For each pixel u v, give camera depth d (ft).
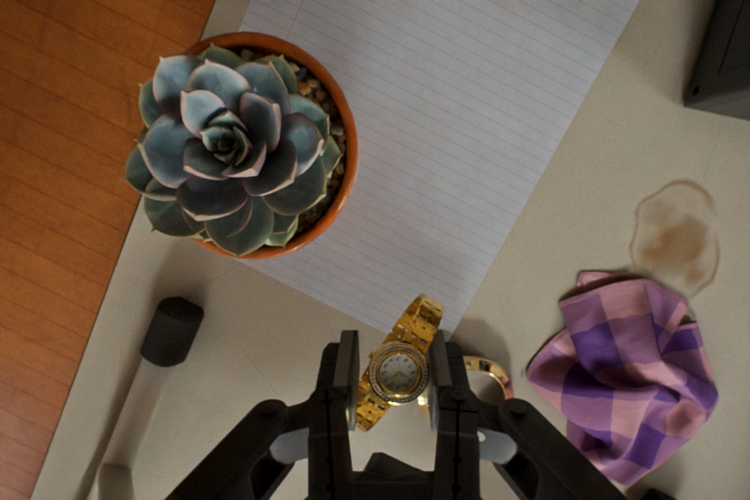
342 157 0.853
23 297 3.874
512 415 0.485
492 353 1.195
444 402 0.504
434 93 1.075
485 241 1.137
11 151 3.628
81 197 3.670
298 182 0.774
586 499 0.397
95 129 3.555
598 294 1.130
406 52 1.061
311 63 0.787
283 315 1.207
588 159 1.085
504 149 1.091
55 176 3.648
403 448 1.264
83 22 3.401
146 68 3.441
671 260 1.119
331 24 1.058
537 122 1.075
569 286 1.148
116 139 3.561
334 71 1.079
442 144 1.097
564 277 1.144
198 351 1.242
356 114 1.095
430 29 1.048
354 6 1.048
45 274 3.820
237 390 1.259
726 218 1.093
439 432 0.448
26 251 3.789
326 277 1.179
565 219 1.116
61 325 3.904
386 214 1.138
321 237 1.159
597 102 1.059
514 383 1.208
